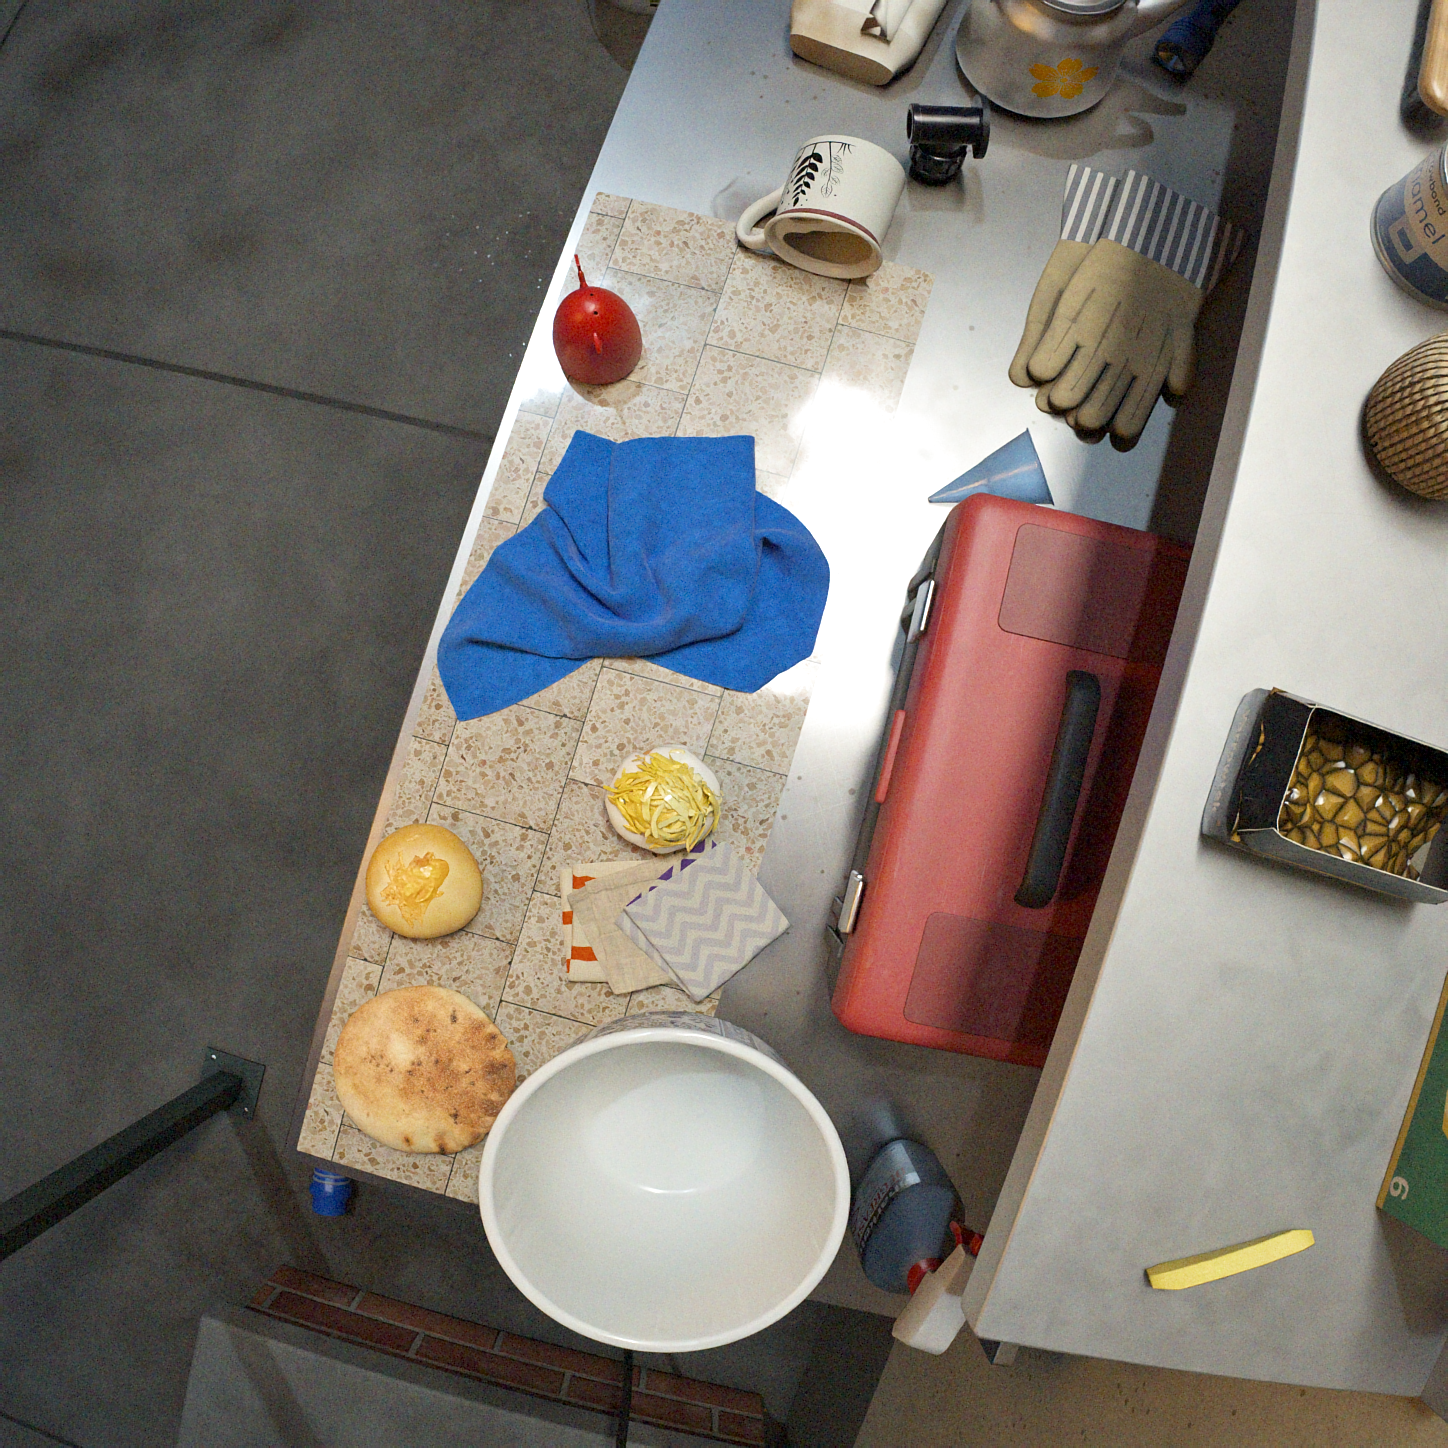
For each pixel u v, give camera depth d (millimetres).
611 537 956
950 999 793
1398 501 505
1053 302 988
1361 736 479
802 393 990
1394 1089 495
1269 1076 496
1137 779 525
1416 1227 457
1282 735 458
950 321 993
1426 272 487
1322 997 497
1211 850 499
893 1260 811
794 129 1000
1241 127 1002
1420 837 494
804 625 980
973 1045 795
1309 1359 490
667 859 969
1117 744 801
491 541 984
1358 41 514
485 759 978
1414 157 512
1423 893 459
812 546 971
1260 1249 481
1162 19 902
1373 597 503
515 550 974
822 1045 971
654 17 1004
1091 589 803
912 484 988
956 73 1003
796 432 988
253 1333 1533
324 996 972
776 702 980
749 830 976
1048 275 991
